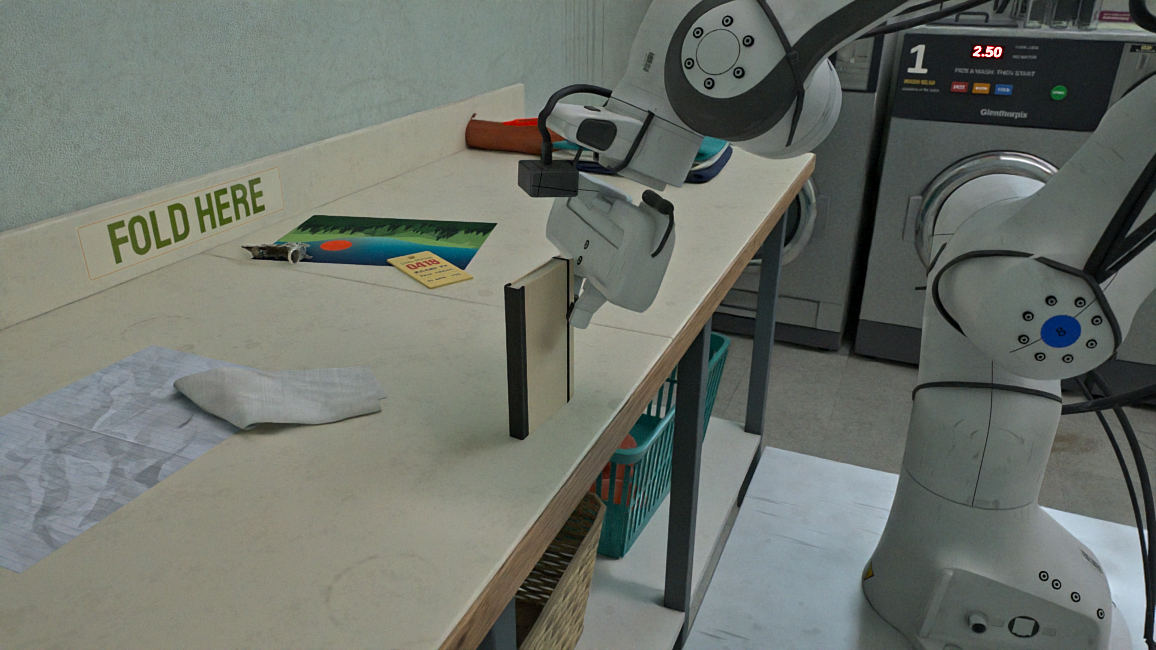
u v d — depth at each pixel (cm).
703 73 56.0
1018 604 70.1
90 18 97.8
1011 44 234.3
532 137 169.7
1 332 91.8
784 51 54.6
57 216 97.2
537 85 207.1
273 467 68.6
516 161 167.4
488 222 130.2
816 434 244.1
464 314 97.5
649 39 67.4
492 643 69.9
